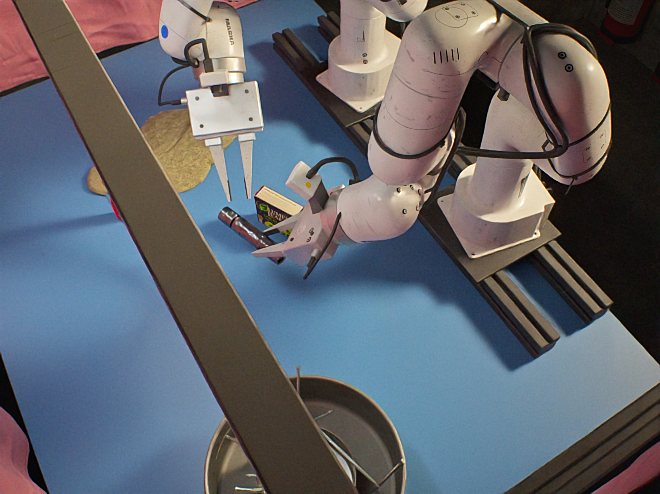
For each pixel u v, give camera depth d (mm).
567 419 930
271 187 1171
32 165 1202
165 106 1288
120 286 1055
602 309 994
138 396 950
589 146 713
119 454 902
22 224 1125
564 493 308
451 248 1042
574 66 615
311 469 299
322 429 866
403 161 704
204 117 947
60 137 1242
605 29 2543
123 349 992
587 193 2273
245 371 326
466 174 1031
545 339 965
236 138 1238
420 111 660
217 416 934
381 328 1013
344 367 977
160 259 364
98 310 1030
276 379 324
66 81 446
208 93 942
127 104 1291
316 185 824
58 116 1274
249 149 969
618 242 2156
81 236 1111
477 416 934
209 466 813
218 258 1086
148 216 381
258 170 1194
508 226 989
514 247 1043
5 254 1090
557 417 932
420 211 1083
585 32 2775
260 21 1438
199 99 943
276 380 324
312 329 1012
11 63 1282
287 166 1199
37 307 1033
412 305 1036
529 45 624
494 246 1032
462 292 1049
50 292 1048
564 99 624
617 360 982
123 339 1002
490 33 638
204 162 1194
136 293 1048
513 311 984
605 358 984
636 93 2562
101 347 994
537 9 2611
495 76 672
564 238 2165
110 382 962
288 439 307
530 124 824
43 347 993
